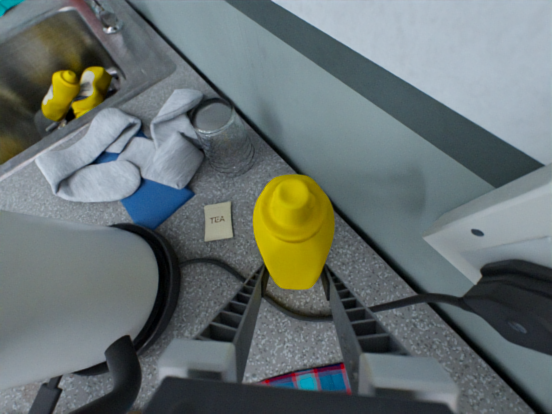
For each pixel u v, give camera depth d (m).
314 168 0.297
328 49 0.149
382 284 0.257
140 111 0.416
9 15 0.629
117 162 0.353
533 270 0.091
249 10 0.193
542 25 0.072
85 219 0.342
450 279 0.203
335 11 0.128
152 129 0.370
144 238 0.286
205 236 0.302
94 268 0.188
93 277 0.185
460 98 0.104
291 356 0.242
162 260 0.286
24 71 0.638
